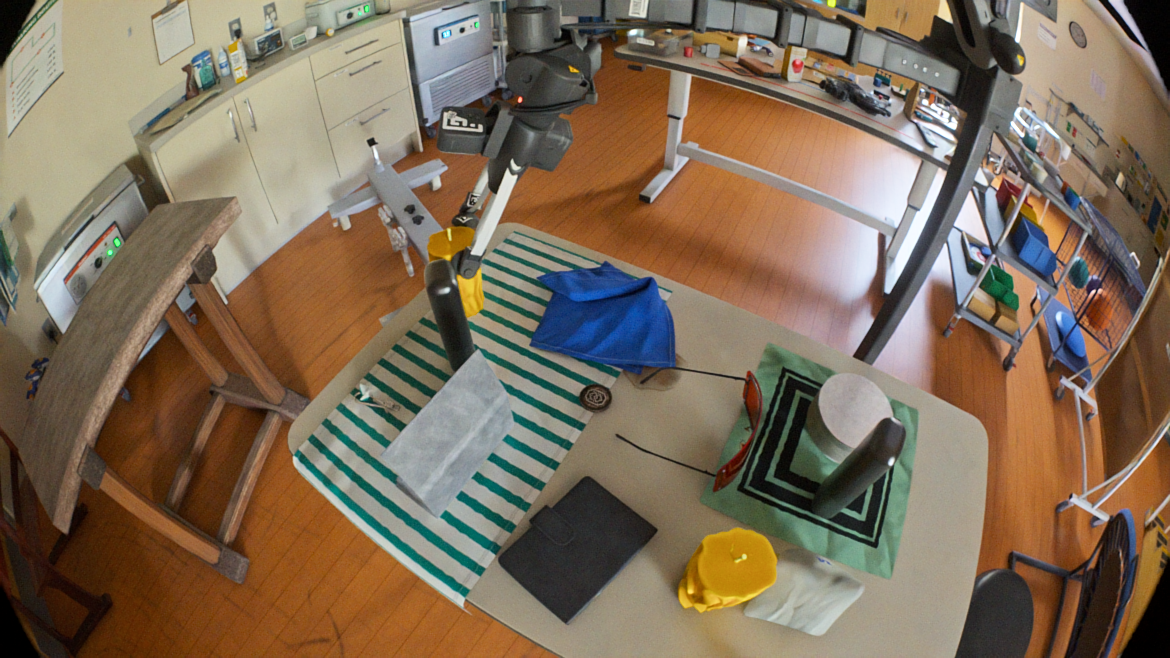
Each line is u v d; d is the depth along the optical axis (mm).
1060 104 2109
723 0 397
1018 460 1184
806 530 468
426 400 592
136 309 696
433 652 938
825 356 639
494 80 2876
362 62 1888
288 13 1762
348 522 1165
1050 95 2190
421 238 1683
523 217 2091
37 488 338
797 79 1468
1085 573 604
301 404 1376
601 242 1970
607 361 632
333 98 1851
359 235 2038
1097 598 363
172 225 910
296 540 1105
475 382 475
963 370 1501
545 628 408
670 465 535
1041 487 1075
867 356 794
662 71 3565
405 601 1027
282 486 1216
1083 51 1369
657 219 2085
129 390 1392
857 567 428
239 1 1436
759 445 547
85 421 496
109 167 1196
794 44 424
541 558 449
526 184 2279
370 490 503
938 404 571
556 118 441
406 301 1747
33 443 404
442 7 2156
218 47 1494
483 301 695
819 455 533
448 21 2258
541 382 613
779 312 1712
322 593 1009
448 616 1011
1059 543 874
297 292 1791
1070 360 1345
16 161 487
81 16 488
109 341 632
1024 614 448
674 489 514
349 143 2075
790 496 499
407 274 1848
